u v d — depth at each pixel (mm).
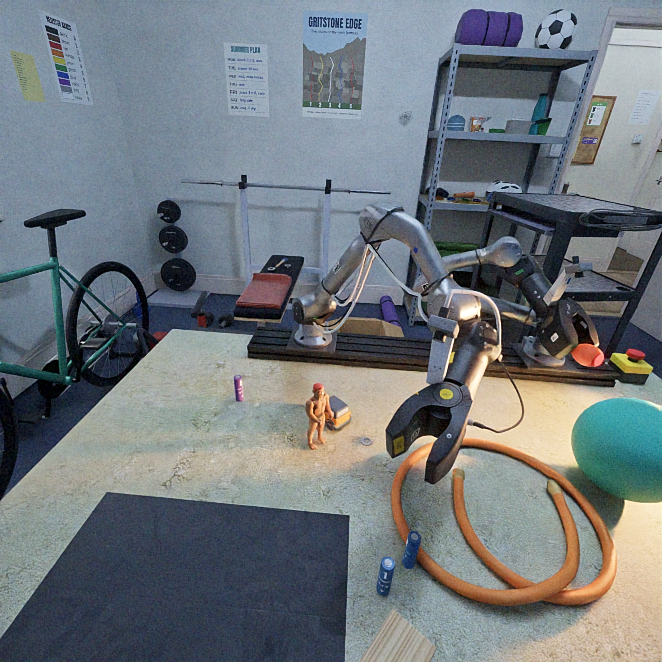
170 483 646
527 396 923
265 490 643
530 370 971
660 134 3751
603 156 3884
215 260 3157
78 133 2266
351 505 625
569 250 4361
